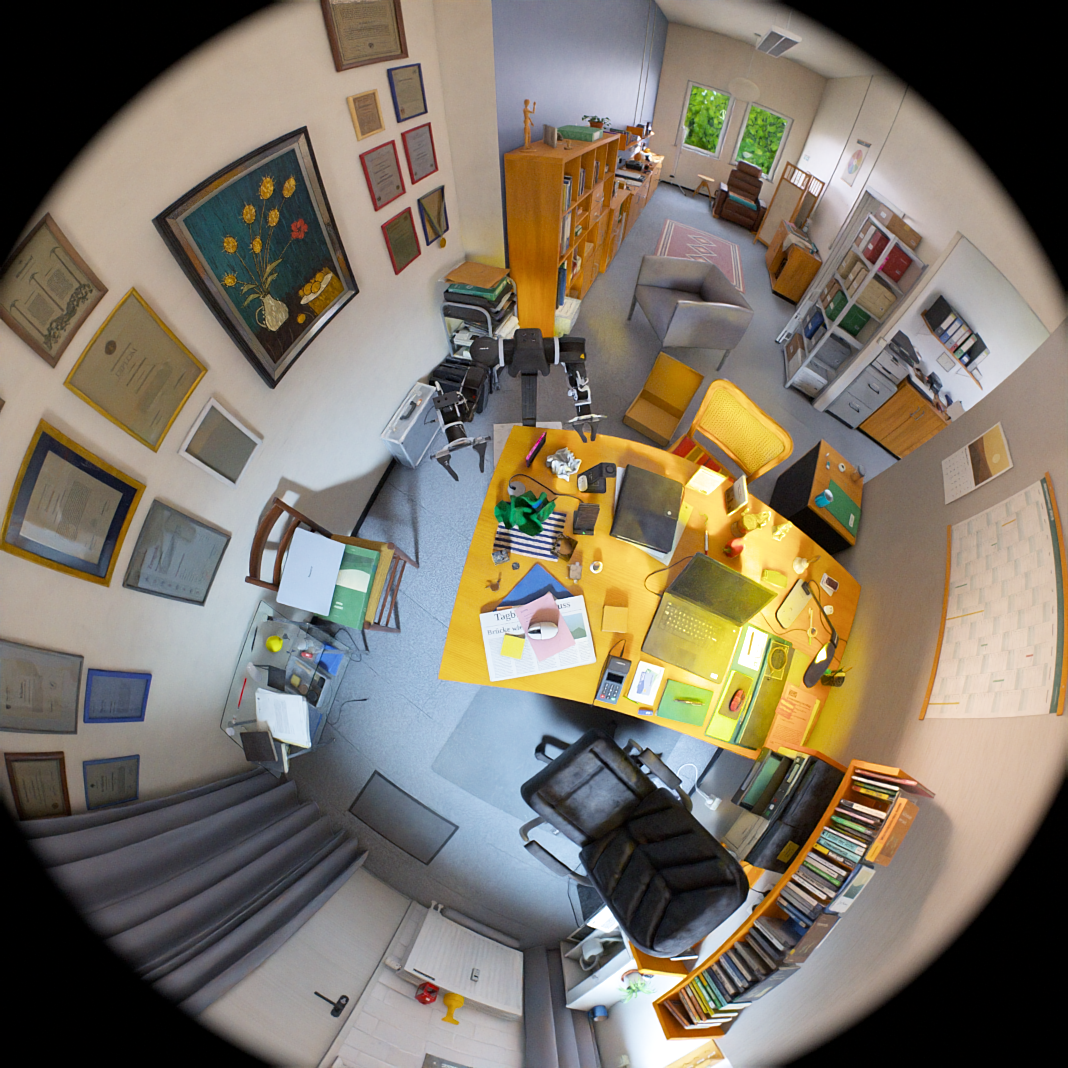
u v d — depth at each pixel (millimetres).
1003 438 489
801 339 2447
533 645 1264
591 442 1543
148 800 670
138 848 378
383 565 1671
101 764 457
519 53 607
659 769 1169
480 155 1172
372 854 1537
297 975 432
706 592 1238
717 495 1466
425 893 1453
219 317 707
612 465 1353
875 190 1044
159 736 827
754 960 339
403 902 1366
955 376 1488
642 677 1231
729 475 1820
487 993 745
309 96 379
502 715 1868
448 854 1570
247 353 899
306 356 1230
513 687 1239
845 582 1329
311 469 1575
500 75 688
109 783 467
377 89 543
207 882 542
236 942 360
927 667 684
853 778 606
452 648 1282
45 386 229
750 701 1183
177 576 922
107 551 586
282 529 1506
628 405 2491
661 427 2433
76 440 394
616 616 1282
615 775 1339
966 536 684
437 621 2033
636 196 2818
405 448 2097
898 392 1822
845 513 1584
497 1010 635
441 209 1434
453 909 1414
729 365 2668
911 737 594
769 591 1103
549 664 1245
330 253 996
